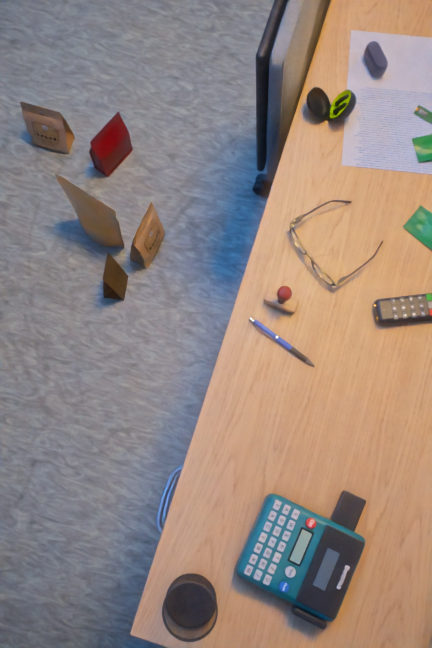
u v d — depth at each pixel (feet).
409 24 4.158
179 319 6.211
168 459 5.900
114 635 5.552
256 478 3.492
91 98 6.783
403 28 4.152
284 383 3.613
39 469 5.886
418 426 3.553
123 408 6.013
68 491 5.838
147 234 5.956
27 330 6.195
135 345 6.154
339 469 3.501
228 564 3.389
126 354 6.133
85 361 6.120
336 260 3.783
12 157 6.627
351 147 3.952
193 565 3.389
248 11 7.024
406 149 3.947
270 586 3.211
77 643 5.539
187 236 6.412
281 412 3.575
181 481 3.491
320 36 4.142
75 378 6.082
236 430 3.554
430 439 3.536
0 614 5.597
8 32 6.979
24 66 6.878
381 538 3.415
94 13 7.029
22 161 6.616
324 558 3.224
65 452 5.920
